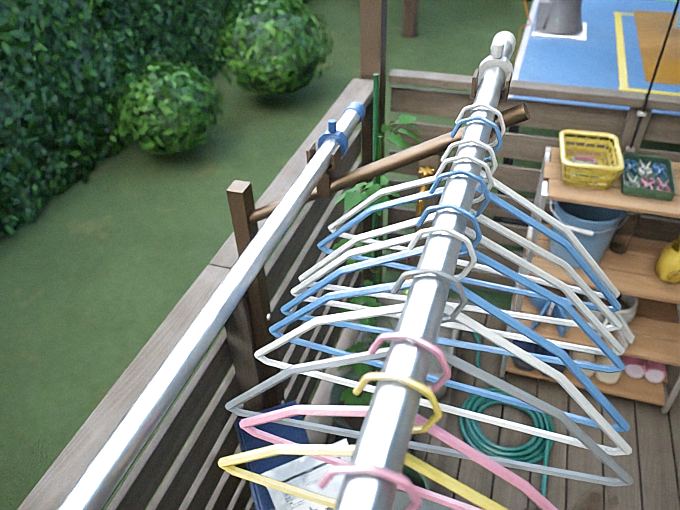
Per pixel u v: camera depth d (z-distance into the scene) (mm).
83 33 3435
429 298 438
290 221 807
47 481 829
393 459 337
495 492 1897
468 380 2264
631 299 2123
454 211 527
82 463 851
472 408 2124
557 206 1851
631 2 3519
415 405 372
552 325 2105
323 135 967
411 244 519
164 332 1057
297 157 1556
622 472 559
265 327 1258
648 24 3178
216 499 1423
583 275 1902
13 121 2990
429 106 2069
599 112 1887
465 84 1929
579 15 3035
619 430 618
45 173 3335
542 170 1994
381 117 2083
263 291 1209
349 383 684
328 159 928
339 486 1253
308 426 639
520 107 783
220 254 1234
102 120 3699
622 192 1704
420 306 431
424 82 1971
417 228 2195
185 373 593
